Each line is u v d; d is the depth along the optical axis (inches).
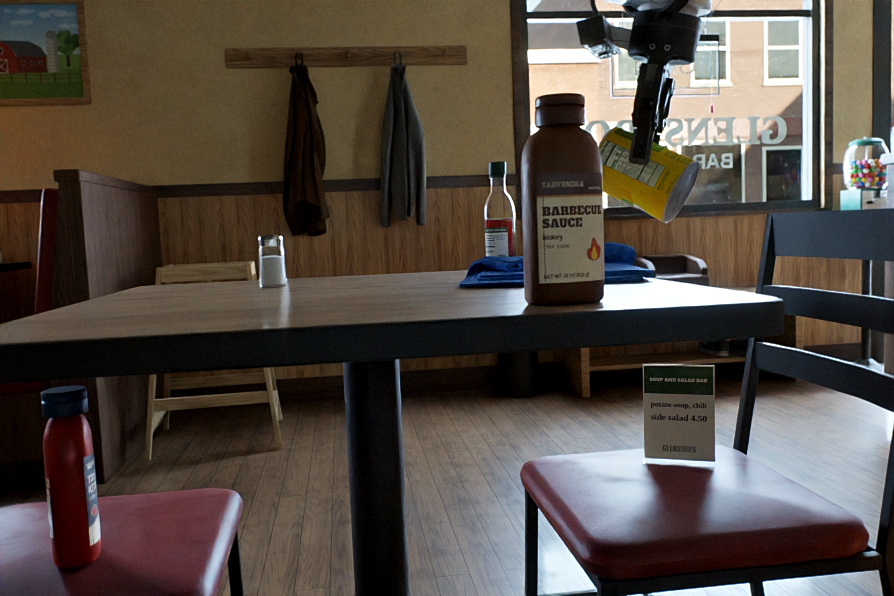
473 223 158.80
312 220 150.44
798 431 121.32
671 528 39.04
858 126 167.62
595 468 48.09
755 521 39.51
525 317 27.94
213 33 149.43
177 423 143.18
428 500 97.38
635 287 37.26
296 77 146.27
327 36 152.14
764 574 38.51
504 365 153.97
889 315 41.29
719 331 28.90
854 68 166.42
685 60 34.82
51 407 36.06
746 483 44.29
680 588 38.00
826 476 100.20
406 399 155.43
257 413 148.56
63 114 147.22
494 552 81.11
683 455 48.11
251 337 26.75
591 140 30.56
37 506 45.88
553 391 157.25
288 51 150.77
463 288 40.87
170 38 148.52
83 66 146.09
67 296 106.58
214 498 46.36
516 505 94.40
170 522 42.06
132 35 147.62
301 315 30.80
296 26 151.25
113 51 147.42
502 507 93.92
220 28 149.51
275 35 150.90
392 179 151.29
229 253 153.18
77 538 36.12
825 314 47.29
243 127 151.55
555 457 51.65
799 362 49.22
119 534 40.31
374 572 41.95
